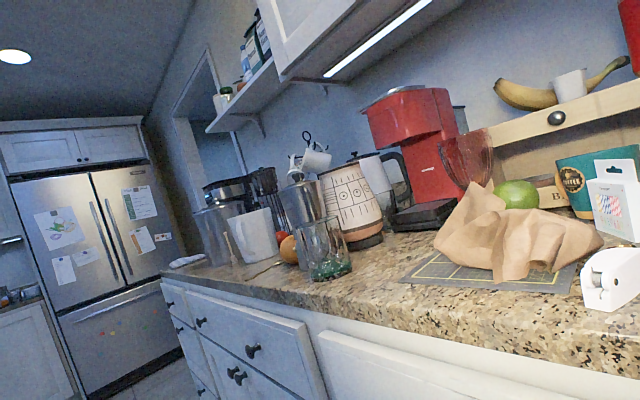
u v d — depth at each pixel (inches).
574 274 10.19
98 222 82.70
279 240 36.84
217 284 29.12
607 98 15.28
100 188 86.07
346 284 16.42
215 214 36.31
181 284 42.34
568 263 10.29
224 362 32.93
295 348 18.42
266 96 51.95
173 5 65.83
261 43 42.48
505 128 19.17
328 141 46.86
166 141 110.36
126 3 61.23
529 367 8.76
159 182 126.92
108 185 87.51
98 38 68.76
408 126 22.32
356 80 39.78
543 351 8.23
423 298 11.95
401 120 22.44
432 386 10.79
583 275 8.28
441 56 30.92
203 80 78.95
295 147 53.51
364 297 13.85
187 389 75.00
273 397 24.05
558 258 9.81
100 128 94.64
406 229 24.72
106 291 83.56
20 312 76.04
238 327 25.67
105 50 73.65
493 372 9.69
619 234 11.97
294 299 18.24
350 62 34.35
